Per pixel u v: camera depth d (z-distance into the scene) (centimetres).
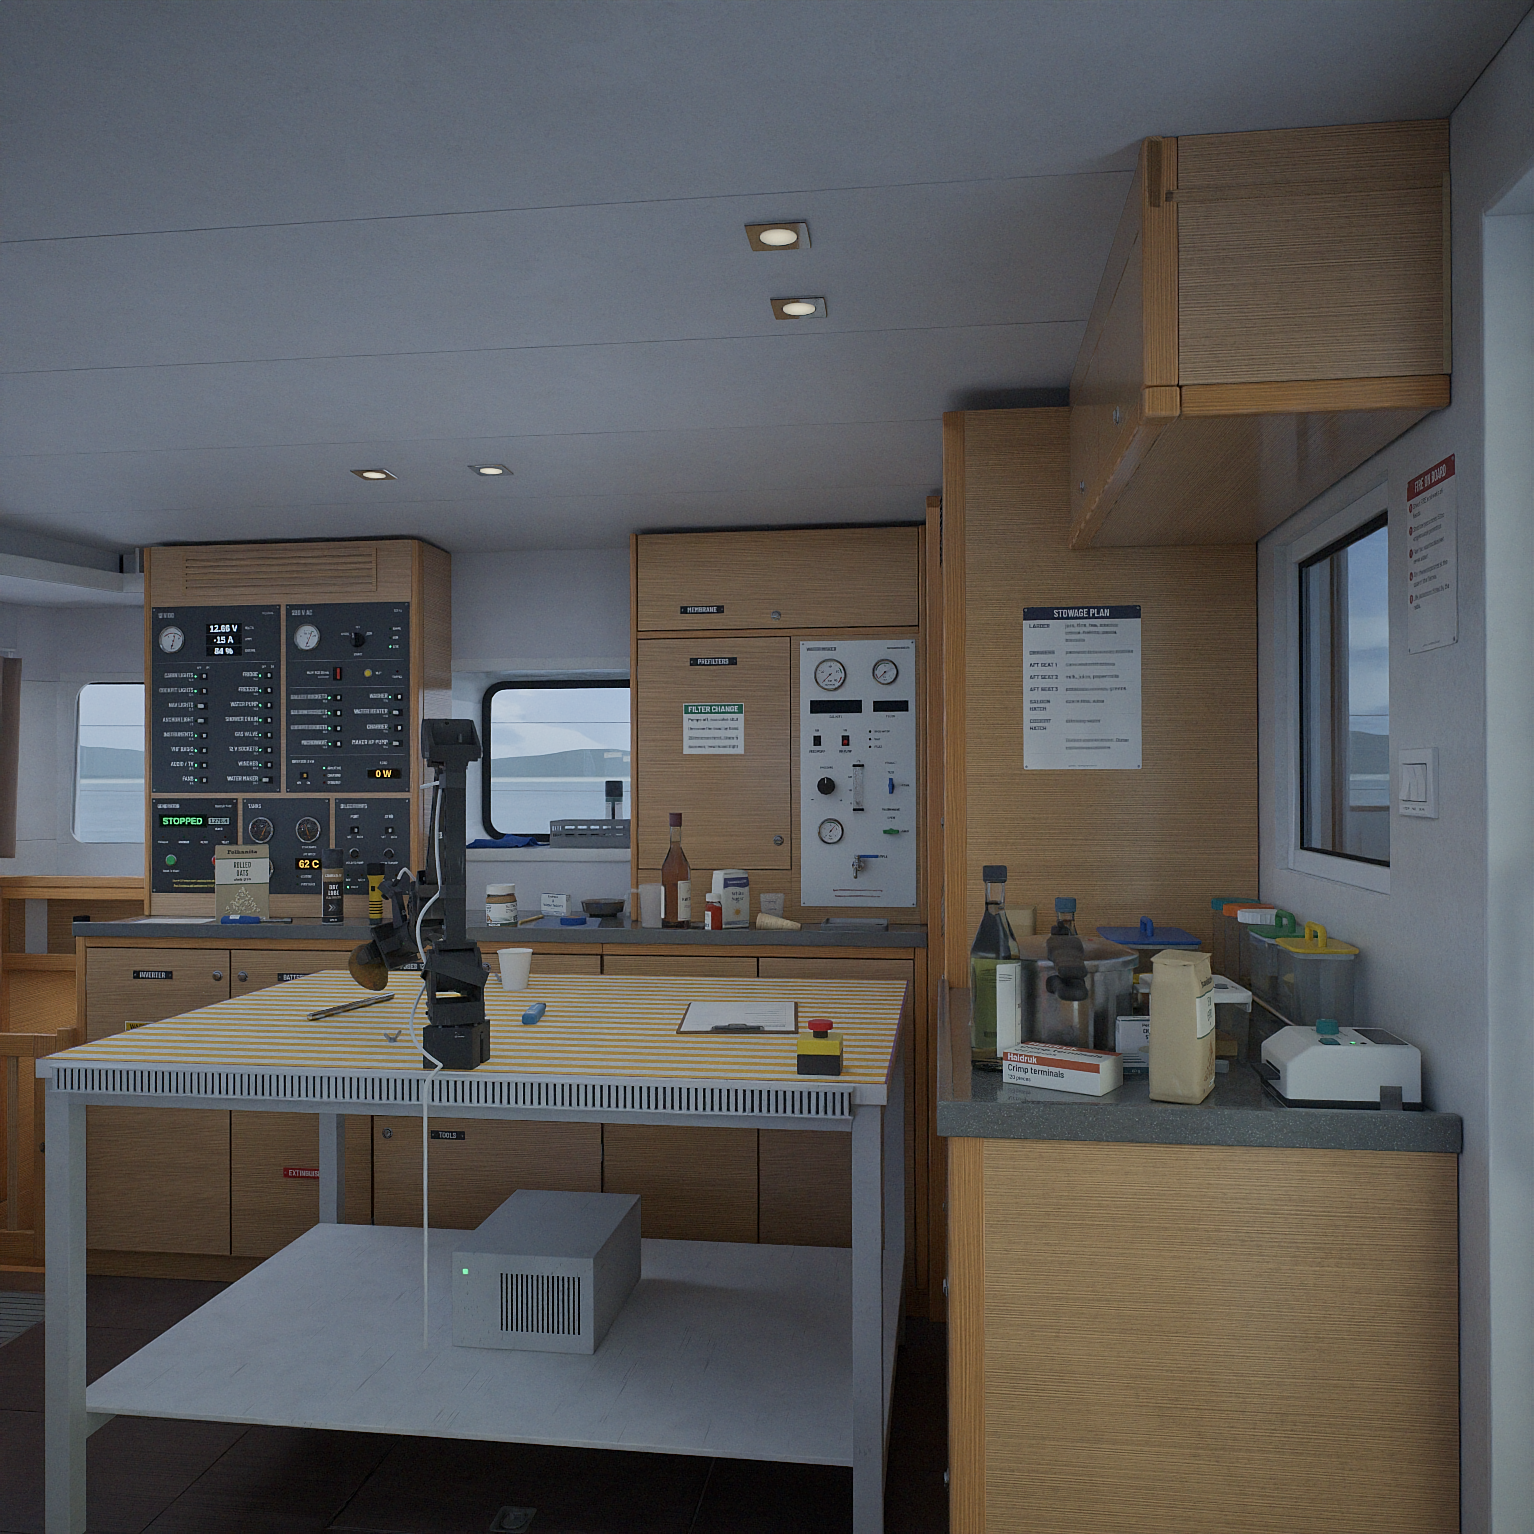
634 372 231.8
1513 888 134.2
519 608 382.7
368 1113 211.5
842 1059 209.2
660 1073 206.5
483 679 411.5
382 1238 303.6
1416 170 145.4
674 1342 247.2
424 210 167.8
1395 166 145.7
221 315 204.4
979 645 239.5
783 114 144.1
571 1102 202.9
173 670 369.9
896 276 189.5
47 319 206.0
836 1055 204.5
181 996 337.3
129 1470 246.2
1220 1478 146.6
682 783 350.6
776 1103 198.3
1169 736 235.0
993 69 135.1
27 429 266.4
